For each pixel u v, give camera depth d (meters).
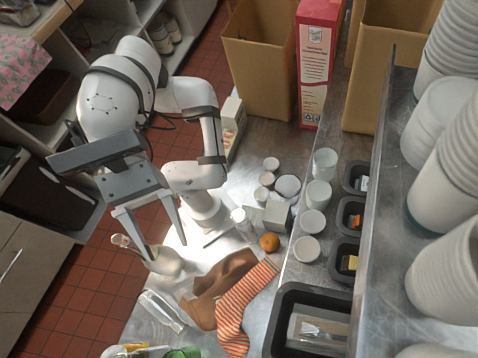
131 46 0.465
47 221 1.622
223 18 2.790
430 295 0.202
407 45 0.479
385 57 0.507
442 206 0.234
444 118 0.272
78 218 1.740
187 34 2.468
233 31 0.868
